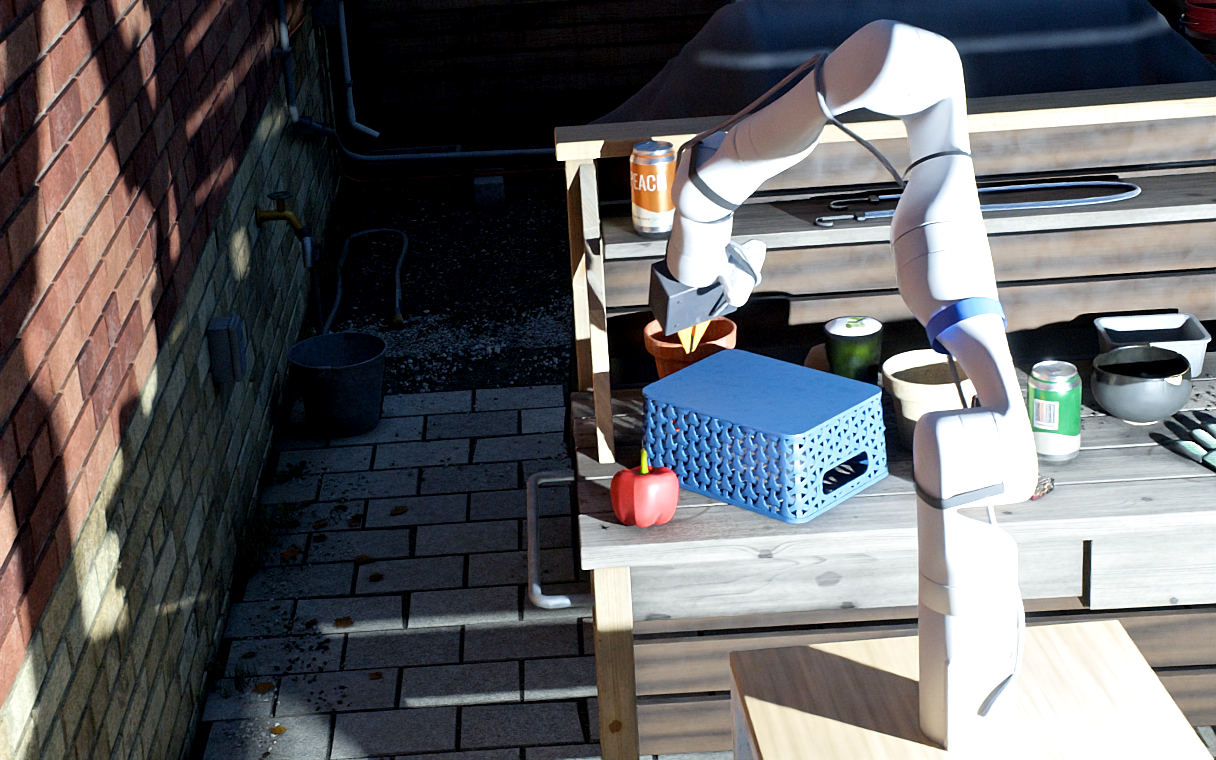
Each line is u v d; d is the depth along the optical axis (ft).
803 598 8.682
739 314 9.990
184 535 13.246
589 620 14.144
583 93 25.256
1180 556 8.560
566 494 16.007
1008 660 6.628
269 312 17.652
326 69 22.775
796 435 8.392
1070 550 8.613
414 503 16.049
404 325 19.733
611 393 9.919
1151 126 9.689
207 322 14.542
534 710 13.113
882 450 8.816
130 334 11.900
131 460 11.741
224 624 14.437
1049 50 12.629
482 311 19.920
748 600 8.683
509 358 18.797
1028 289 9.959
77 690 10.177
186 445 13.444
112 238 11.675
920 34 7.002
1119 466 8.820
